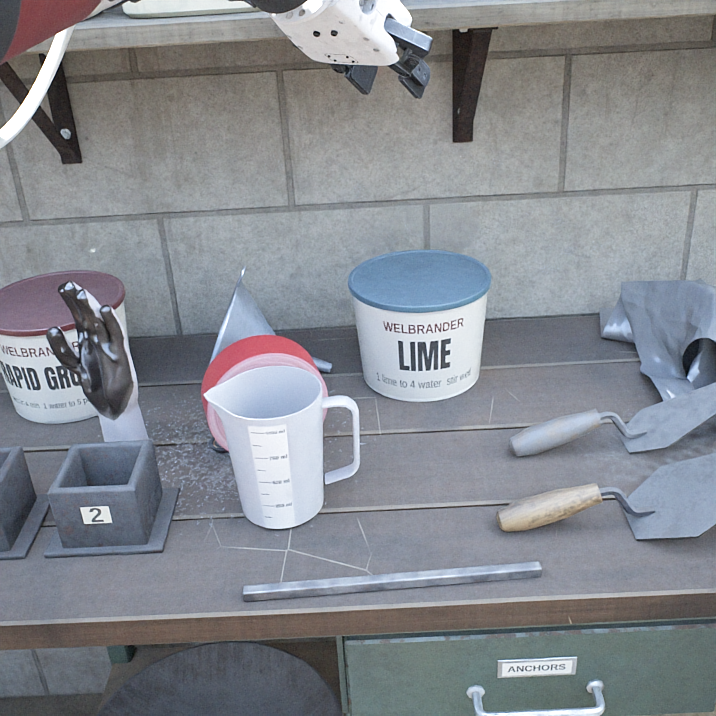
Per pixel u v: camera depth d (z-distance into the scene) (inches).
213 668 60.55
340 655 37.36
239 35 38.63
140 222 52.63
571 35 47.67
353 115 49.66
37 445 44.70
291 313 55.66
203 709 59.55
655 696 37.43
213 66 48.29
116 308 45.54
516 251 53.77
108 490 35.66
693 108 49.64
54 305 45.66
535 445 40.90
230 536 37.60
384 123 49.90
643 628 35.57
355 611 33.58
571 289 55.04
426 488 39.86
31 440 45.14
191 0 38.65
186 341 54.19
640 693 37.33
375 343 45.55
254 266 54.08
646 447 40.96
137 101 49.16
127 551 36.76
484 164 51.11
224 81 48.68
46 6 11.09
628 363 48.87
